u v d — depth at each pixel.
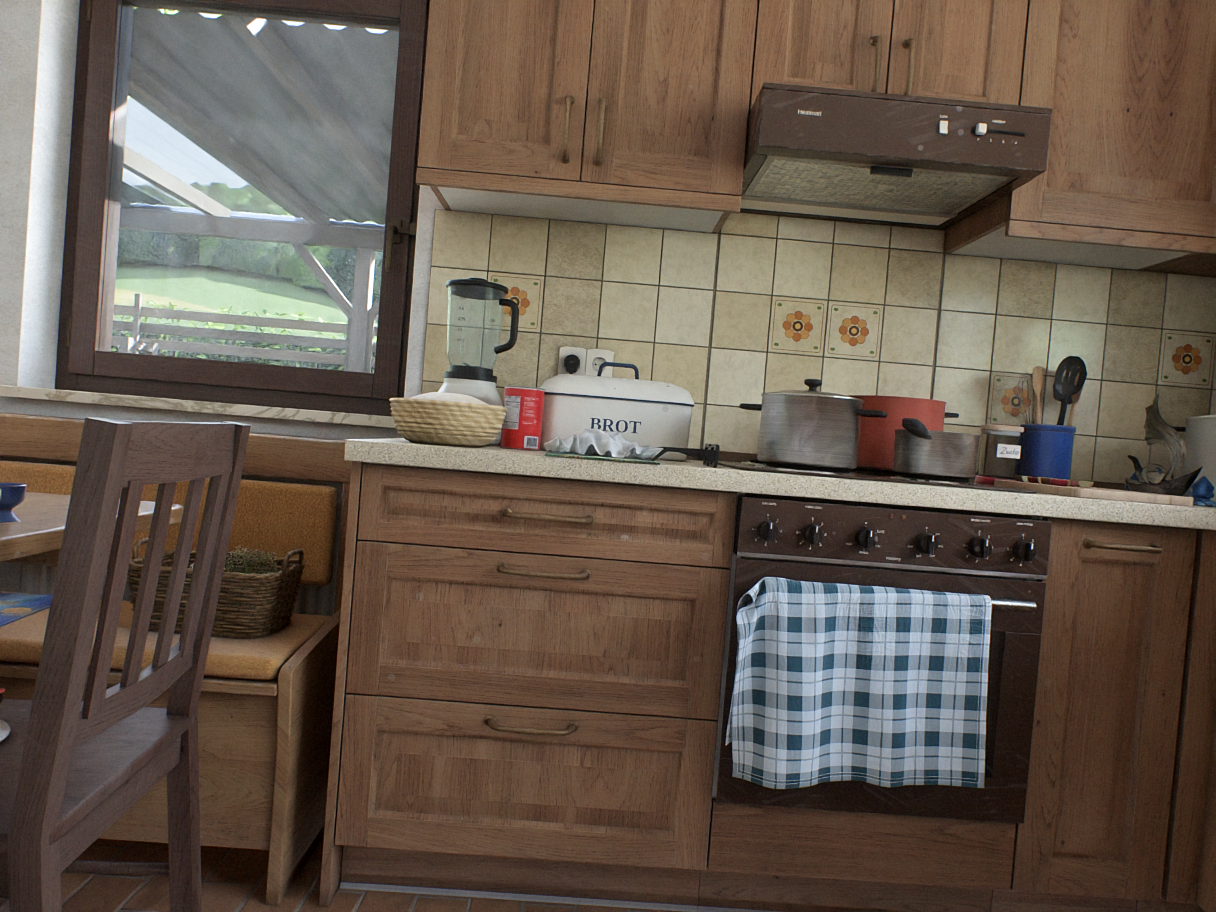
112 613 0.934
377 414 2.212
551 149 1.736
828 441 1.558
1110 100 1.760
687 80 1.739
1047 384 2.101
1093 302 2.099
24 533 1.069
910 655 1.436
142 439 0.934
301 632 1.681
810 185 1.825
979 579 1.501
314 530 1.876
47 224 2.115
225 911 1.478
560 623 1.512
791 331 2.083
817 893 1.600
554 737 1.516
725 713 1.497
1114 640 1.535
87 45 2.171
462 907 1.548
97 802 0.977
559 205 1.936
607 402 1.796
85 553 0.863
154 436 0.958
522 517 1.461
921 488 1.490
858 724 1.447
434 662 1.514
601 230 2.066
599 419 1.796
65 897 1.480
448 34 1.725
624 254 2.069
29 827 0.866
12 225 2.042
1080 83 1.758
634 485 1.507
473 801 1.518
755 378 2.084
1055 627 1.531
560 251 2.066
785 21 1.740
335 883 1.550
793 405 1.573
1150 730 1.540
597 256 2.068
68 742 0.888
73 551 0.862
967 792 1.511
